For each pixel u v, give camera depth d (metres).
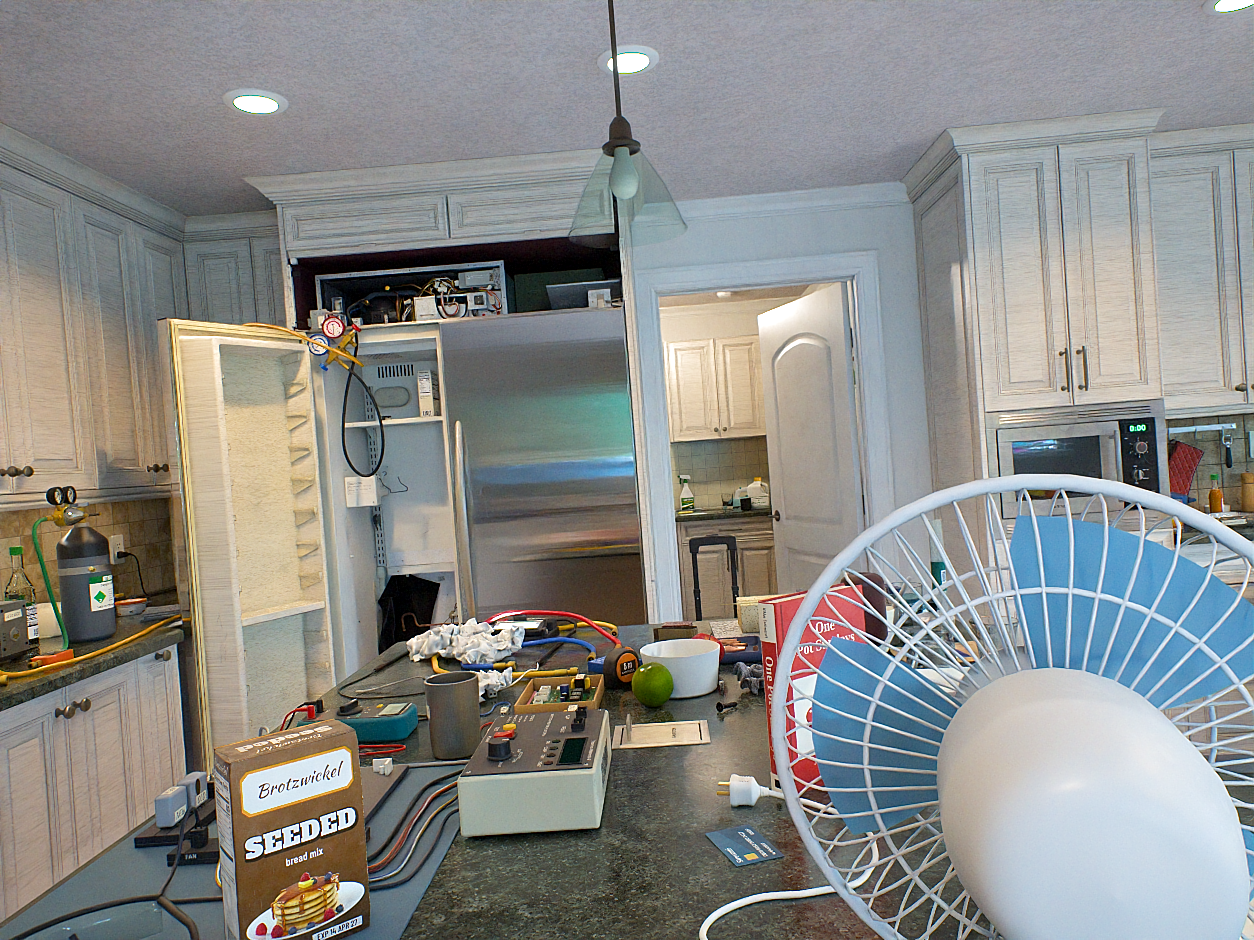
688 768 1.193
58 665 2.258
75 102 2.494
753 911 0.816
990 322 3.252
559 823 1.008
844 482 4.100
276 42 2.228
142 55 2.253
